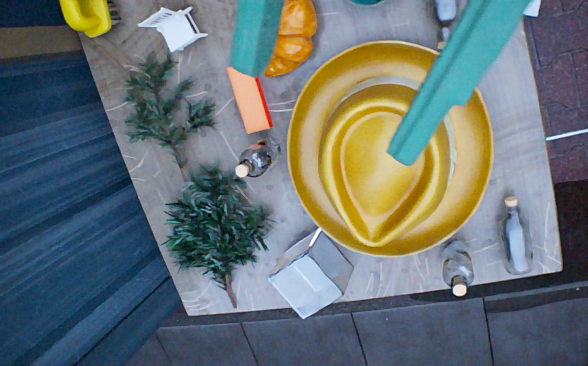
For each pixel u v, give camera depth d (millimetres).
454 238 581
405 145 150
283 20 506
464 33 113
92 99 978
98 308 854
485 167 529
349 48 524
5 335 672
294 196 636
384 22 520
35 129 799
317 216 619
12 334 684
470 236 572
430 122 139
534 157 513
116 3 624
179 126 658
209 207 664
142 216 1062
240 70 167
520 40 476
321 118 582
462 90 125
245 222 658
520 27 472
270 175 637
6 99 765
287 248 668
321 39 551
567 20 1129
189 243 712
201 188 660
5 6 789
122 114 685
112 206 953
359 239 505
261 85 597
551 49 1169
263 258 688
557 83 1193
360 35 534
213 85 619
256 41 154
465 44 114
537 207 531
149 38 626
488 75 501
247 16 147
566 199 1289
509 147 520
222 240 690
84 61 966
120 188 993
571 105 1199
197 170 674
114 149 1017
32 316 729
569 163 1252
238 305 736
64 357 752
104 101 688
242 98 598
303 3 503
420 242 586
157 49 628
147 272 1013
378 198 489
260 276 702
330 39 548
